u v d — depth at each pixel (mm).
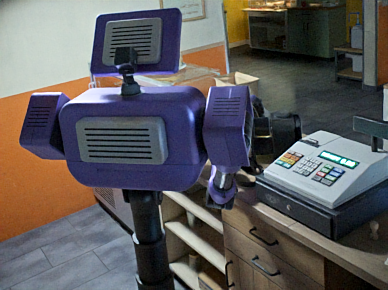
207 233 2624
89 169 1602
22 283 3012
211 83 4364
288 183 1781
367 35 5734
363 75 5919
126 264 3072
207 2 4182
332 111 5343
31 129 1637
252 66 7858
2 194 3465
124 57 1524
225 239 2156
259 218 1885
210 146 1432
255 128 2228
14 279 3062
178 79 4153
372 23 5636
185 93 1518
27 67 3406
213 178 1814
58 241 3434
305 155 1878
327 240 1615
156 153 1441
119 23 1643
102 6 3643
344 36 7566
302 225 1719
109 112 1513
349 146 1860
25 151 3505
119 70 1565
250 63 8082
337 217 1581
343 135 4656
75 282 2957
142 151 1455
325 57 7582
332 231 1613
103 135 1485
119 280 2924
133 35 1607
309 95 6002
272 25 8478
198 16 4129
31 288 2953
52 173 3653
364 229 1650
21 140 1632
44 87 3500
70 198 3774
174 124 1449
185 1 4041
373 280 1427
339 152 1819
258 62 8082
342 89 6076
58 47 3507
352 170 1702
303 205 1686
